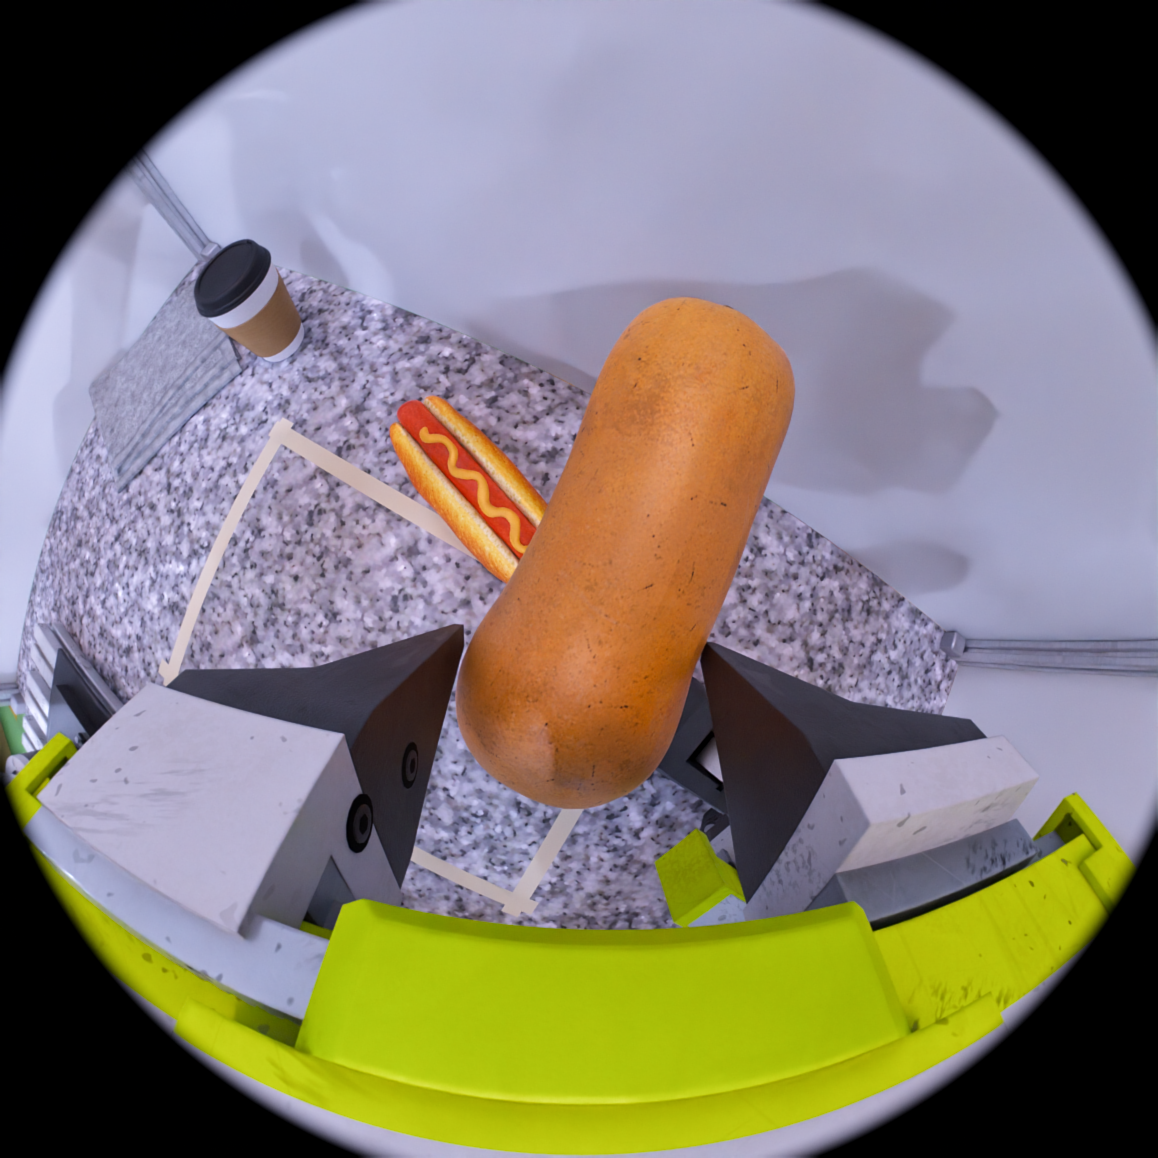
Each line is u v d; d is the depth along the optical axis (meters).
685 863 0.135
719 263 0.155
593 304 0.221
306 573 0.288
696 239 0.148
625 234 0.162
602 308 0.221
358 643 0.289
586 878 0.291
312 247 0.256
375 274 0.272
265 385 0.294
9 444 0.161
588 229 0.168
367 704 0.056
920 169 0.070
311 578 0.288
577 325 0.246
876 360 0.155
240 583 0.281
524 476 0.285
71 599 0.251
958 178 0.064
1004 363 0.110
